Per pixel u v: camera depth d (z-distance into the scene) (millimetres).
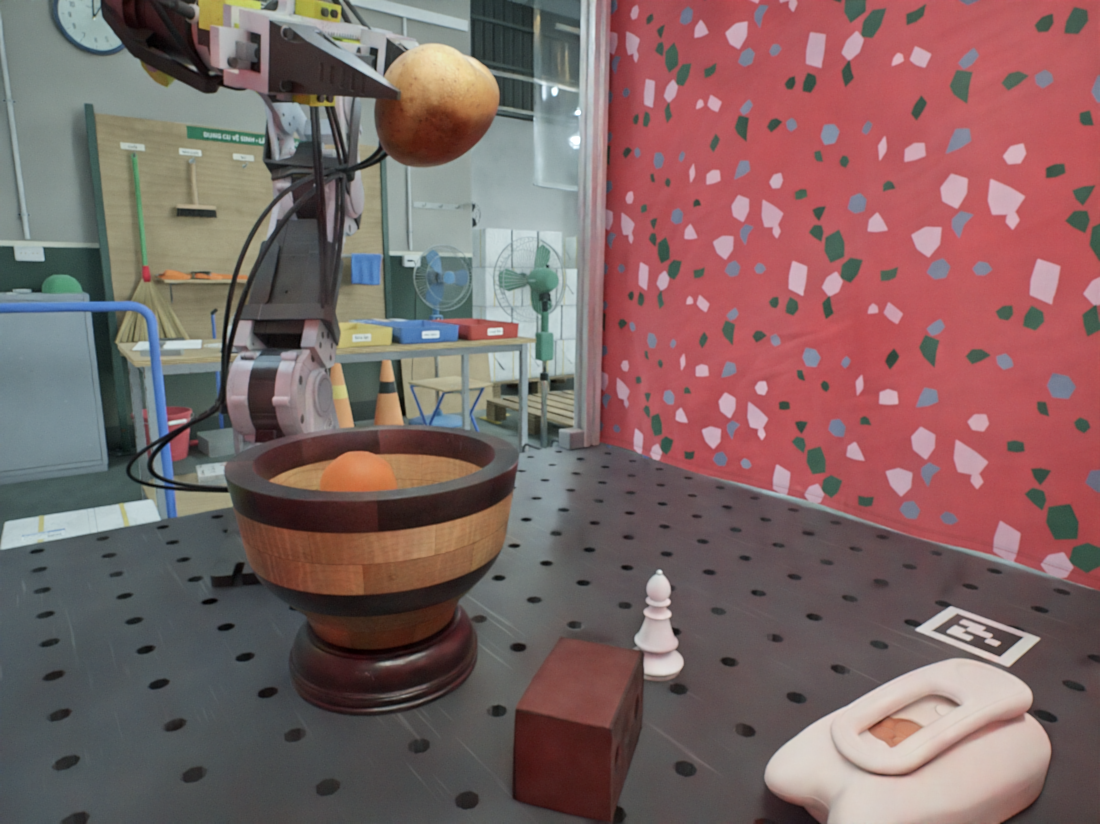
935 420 678
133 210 3753
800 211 778
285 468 471
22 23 3445
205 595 563
